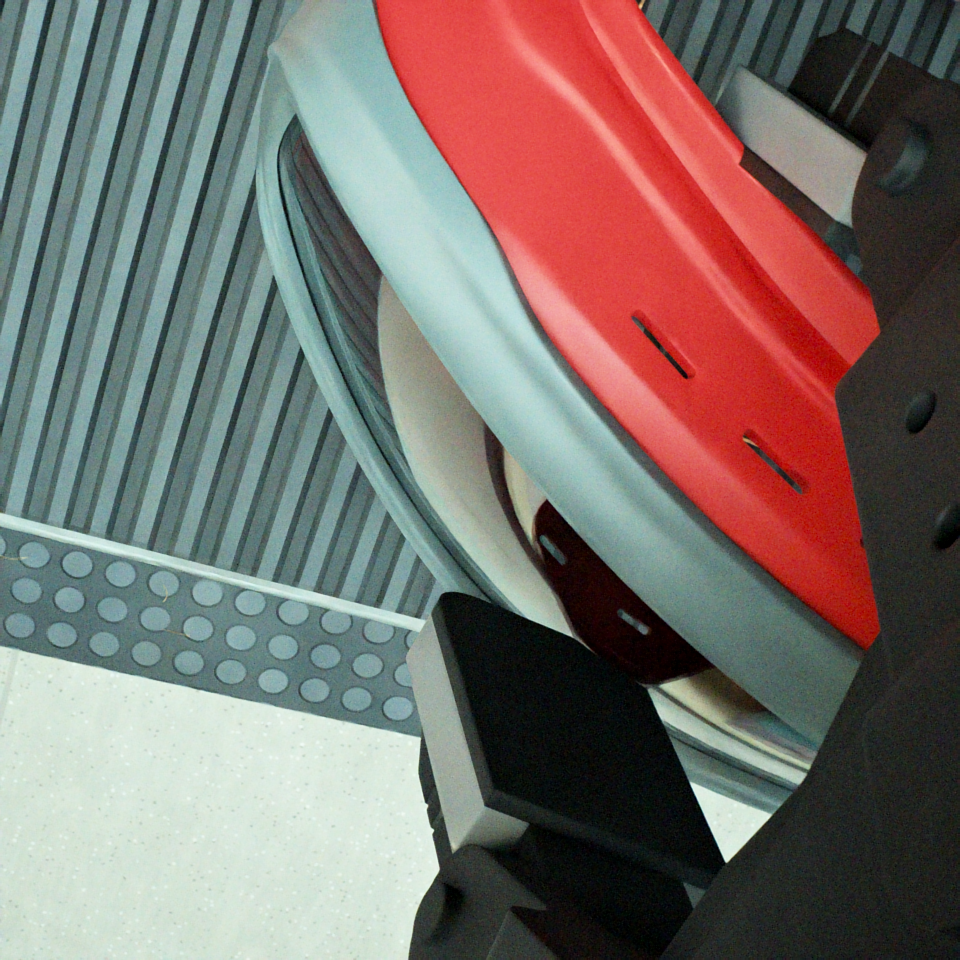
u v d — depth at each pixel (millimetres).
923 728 83
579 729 167
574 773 159
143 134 245
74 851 1399
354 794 1356
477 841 151
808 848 104
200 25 237
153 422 267
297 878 1399
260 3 235
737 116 155
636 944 143
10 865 1411
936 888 77
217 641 1285
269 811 1368
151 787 1364
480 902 141
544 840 149
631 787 161
